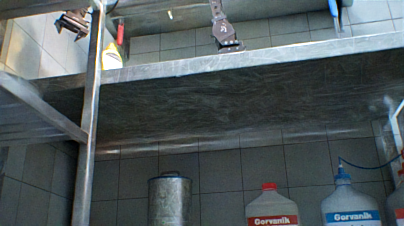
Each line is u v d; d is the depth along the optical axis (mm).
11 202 1419
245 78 1341
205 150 1873
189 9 1997
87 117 1173
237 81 1360
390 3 1979
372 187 1664
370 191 1660
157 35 2186
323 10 2039
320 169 1735
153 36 2189
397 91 1474
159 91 1412
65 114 1577
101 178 1923
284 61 1178
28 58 1614
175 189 1430
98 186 1910
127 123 1686
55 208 1696
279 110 1606
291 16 2064
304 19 2041
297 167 1758
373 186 1665
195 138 1907
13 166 1451
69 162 1853
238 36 2080
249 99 1499
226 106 1553
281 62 1181
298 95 1479
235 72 1300
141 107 1537
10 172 1431
